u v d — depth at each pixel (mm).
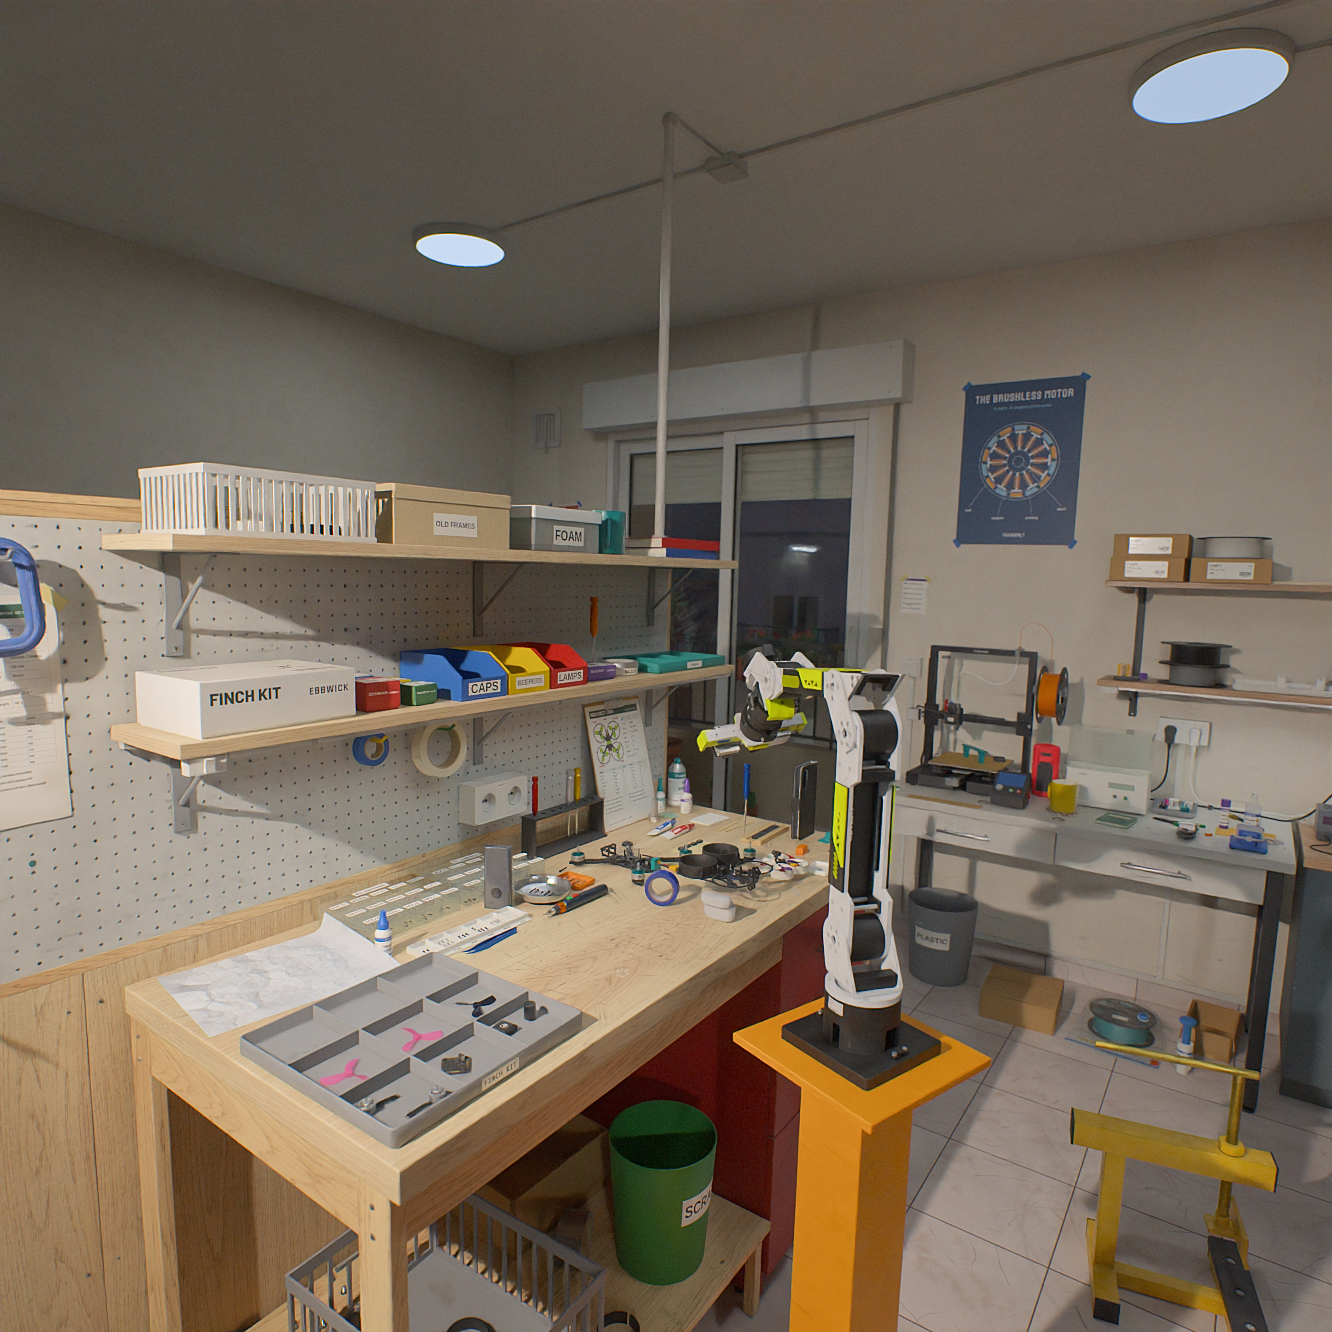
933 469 3301
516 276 3298
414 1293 1470
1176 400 2817
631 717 2122
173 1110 1278
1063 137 2149
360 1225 905
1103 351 2930
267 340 3429
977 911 3094
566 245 2970
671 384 3814
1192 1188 2056
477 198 2604
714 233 2834
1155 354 2841
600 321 3871
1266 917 2300
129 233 2923
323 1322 1401
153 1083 1191
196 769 1073
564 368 4334
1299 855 2624
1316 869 2310
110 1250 1217
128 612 1173
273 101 2069
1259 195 2426
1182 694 2688
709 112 2083
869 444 3445
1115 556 2752
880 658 3484
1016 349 3093
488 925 1436
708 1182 1523
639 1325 1401
